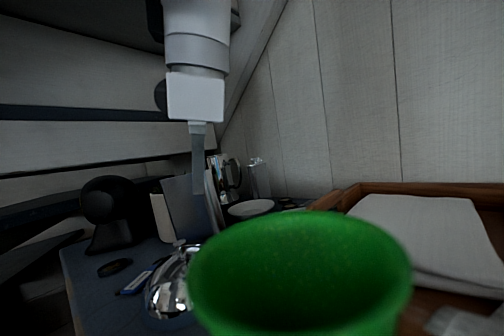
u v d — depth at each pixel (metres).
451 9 0.296
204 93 0.191
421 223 0.207
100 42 0.469
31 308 0.897
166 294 0.175
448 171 0.334
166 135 0.540
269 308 0.115
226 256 0.101
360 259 0.092
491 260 0.142
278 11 0.459
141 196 1.212
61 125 0.385
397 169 0.381
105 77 0.474
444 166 0.336
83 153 0.408
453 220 0.206
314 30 0.430
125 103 0.504
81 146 0.406
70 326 0.990
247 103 0.599
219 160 0.537
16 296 0.866
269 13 0.451
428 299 0.150
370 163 0.410
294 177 0.540
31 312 0.896
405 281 0.053
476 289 0.141
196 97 0.190
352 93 0.406
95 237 0.356
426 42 0.321
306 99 0.474
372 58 0.372
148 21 0.195
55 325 0.952
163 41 0.229
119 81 0.495
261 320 0.111
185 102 0.189
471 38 0.289
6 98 0.360
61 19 0.396
